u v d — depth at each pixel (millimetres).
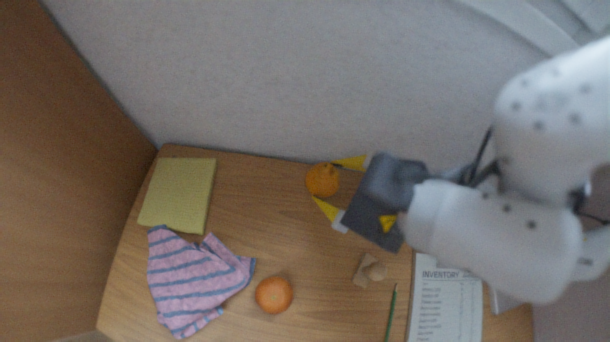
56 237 193
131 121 364
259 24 175
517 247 67
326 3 145
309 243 333
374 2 134
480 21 109
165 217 333
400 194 132
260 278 299
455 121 234
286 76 239
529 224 65
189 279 261
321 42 186
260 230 342
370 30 161
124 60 221
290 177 397
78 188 243
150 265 278
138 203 354
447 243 113
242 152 445
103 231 306
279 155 430
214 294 236
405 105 239
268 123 335
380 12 141
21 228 132
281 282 264
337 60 204
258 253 321
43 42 126
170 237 297
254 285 293
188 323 218
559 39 67
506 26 89
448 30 132
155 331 232
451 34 134
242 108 309
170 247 290
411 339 233
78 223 242
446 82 186
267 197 375
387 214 187
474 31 120
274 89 263
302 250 326
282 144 388
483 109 197
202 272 261
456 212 113
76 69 196
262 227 345
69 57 176
